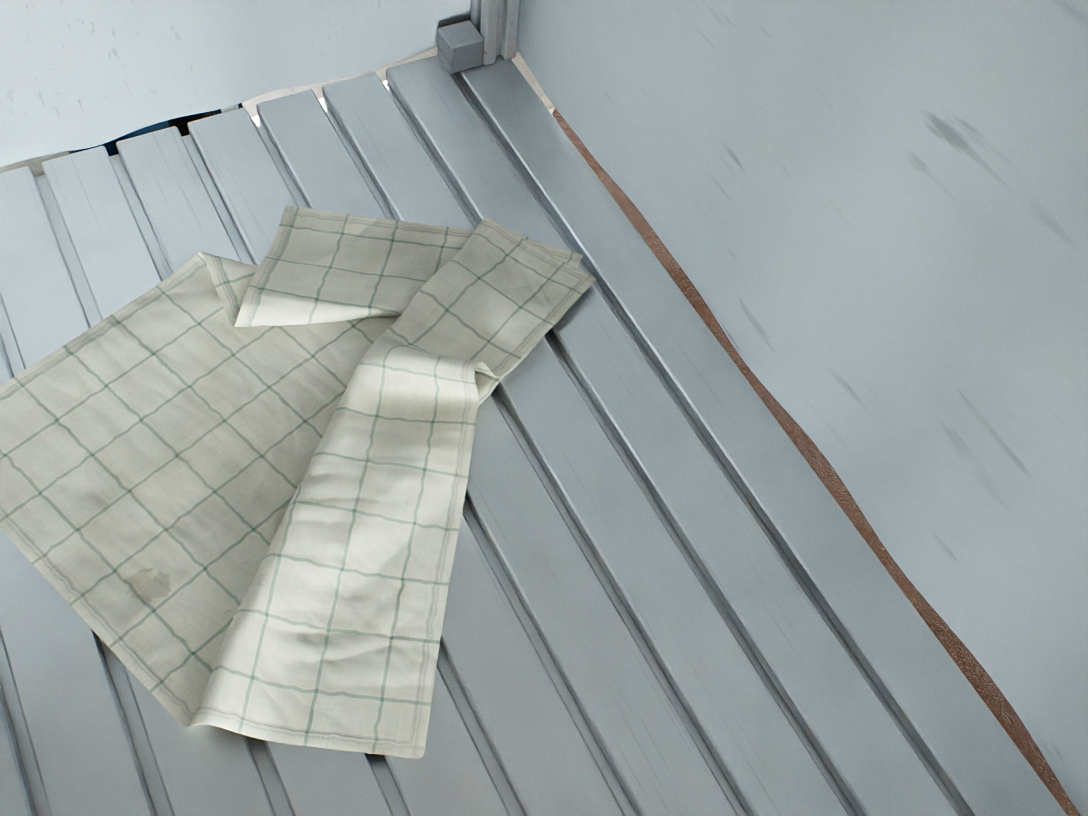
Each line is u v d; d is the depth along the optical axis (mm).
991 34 470
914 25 504
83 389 695
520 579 647
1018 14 454
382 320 743
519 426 716
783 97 613
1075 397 497
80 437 675
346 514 650
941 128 515
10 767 567
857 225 593
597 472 692
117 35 759
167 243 767
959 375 564
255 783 572
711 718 610
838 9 547
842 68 558
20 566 628
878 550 1502
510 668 617
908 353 598
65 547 635
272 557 628
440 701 603
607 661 624
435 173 825
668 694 628
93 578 626
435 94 873
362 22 843
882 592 661
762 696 619
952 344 562
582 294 771
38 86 758
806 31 576
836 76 564
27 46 731
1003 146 488
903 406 618
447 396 705
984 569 602
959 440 580
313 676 604
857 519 1526
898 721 630
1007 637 609
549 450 698
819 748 611
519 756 590
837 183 594
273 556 628
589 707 608
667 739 602
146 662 601
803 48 583
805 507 690
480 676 613
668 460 701
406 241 784
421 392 707
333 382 712
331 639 617
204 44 794
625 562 659
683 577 656
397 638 620
